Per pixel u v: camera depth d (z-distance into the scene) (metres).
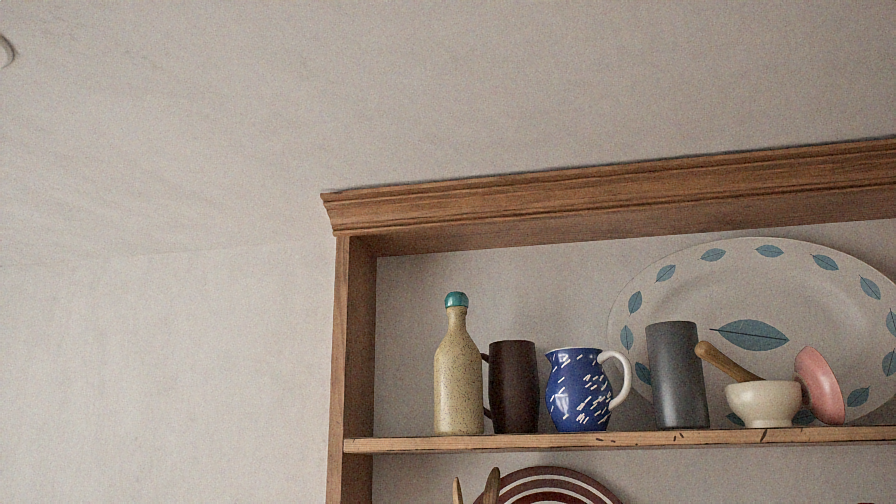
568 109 0.826
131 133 0.868
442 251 1.208
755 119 0.856
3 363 1.324
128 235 1.233
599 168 0.963
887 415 0.994
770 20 0.667
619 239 1.158
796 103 0.820
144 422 1.225
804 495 0.982
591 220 1.069
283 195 1.067
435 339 1.166
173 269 1.316
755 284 1.084
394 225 1.068
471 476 1.082
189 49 0.699
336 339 1.037
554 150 0.931
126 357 1.274
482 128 0.868
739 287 1.087
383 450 0.965
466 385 0.983
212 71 0.738
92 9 0.637
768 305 1.067
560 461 1.063
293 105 0.808
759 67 0.745
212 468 1.172
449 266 1.204
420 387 1.145
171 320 1.281
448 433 0.965
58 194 1.051
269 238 1.260
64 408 1.266
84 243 1.272
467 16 0.655
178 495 1.168
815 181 0.946
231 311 1.261
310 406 1.172
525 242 1.167
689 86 0.780
